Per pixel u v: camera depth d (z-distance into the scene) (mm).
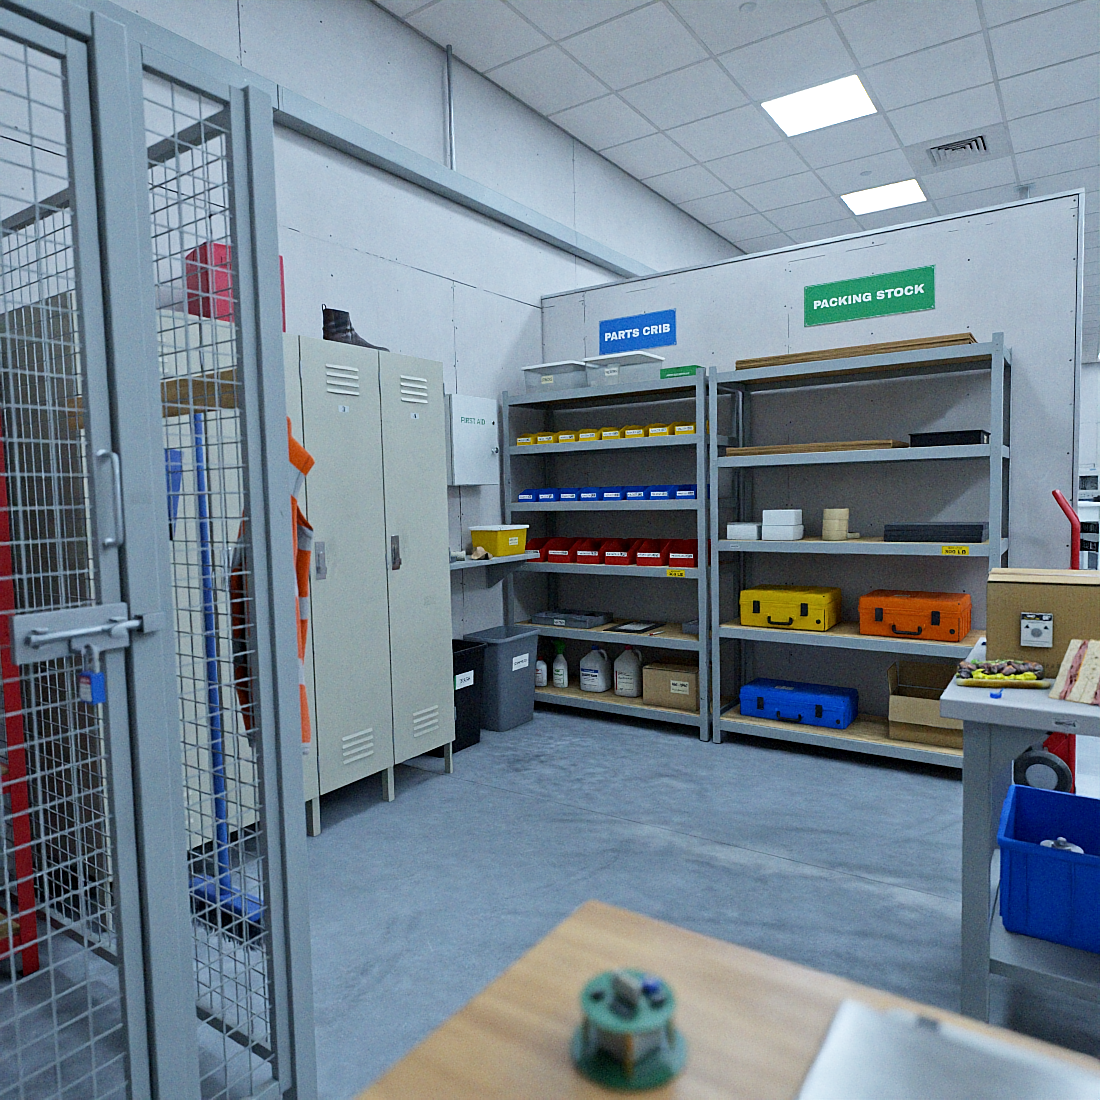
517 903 2370
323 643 2864
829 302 3835
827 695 3678
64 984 2026
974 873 1638
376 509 3067
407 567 3214
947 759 3242
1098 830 1968
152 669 1287
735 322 4112
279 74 3223
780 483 4036
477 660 3855
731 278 4108
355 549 2982
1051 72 4404
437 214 4017
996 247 3428
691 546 4149
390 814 3058
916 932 2167
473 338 4269
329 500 2876
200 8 2935
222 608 2525
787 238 7205
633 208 5739
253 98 1424
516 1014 514
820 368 3422
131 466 1253
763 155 5399
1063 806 2007
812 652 4002
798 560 4010
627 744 3836
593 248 5092
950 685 1716
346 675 2956
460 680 3757
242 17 3080
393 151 3619
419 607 3276
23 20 1129
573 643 4830
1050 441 3365
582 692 4388
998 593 1794
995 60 4264
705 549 3785
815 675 4002
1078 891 1691
